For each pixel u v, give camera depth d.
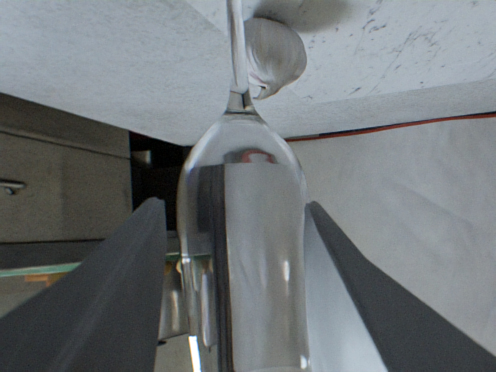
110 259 0.060
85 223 0.664
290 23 0.274
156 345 0.079
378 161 0.573
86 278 0.056
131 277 0.062
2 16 0.242
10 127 0.562
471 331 0.534
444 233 0.542
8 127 0.559
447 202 0.542
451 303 0.537
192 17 0.259
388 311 0.059
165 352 1.585
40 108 0.607
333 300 0.071
